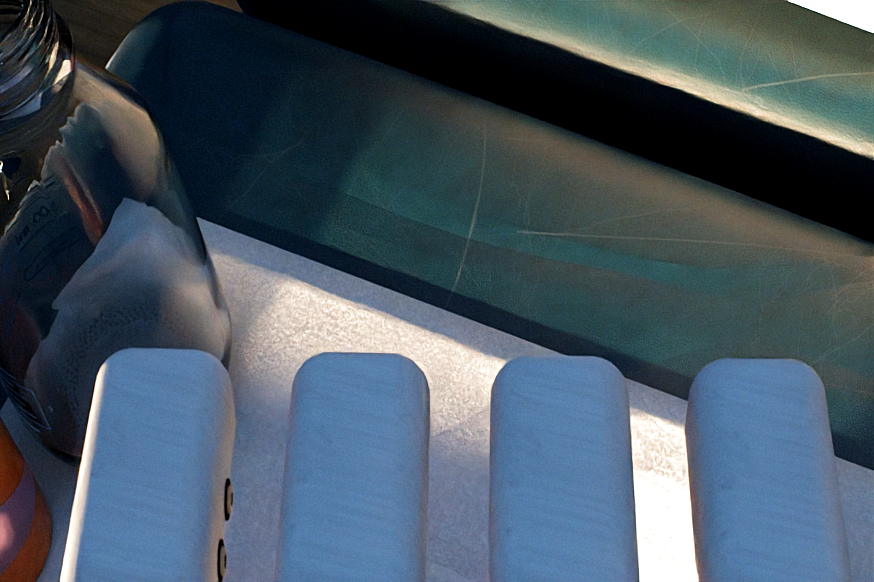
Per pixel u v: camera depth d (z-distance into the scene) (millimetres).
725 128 727
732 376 175
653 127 747
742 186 743
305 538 163
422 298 679
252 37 765
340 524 164
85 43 1799
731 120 725
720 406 173
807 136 710
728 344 648
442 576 614
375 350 667
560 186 697
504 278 678
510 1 760
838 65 708
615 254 676
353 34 810
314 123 732
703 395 175
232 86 749
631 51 739
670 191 690
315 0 808
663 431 631
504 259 682
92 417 174
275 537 631
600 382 175
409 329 669
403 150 718
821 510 165
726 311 656
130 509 165
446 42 780
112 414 172
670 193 689
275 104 740
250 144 731
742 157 730
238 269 696
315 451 169
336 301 681
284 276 691
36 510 631
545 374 175
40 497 639
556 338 661
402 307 675
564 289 671
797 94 711
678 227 678
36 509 631
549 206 692
